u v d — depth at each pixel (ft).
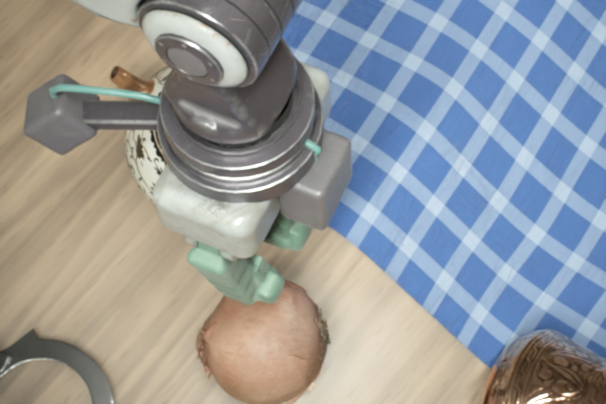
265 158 1.843
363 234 2.886
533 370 2.553
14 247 2.842
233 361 2.598
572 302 2.884
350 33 2.982
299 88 1.888
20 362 2.762
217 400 2.799
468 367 2.844
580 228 2.919
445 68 2.959
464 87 2.951
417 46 2.981
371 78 2.962
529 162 2.944
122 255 2.852
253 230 1.908
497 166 2.937
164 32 1.622
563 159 2.948
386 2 3.003
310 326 2.644
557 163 2.946
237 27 1.597
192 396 2.798
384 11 2.998
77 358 2.771
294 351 2.604
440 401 2.826
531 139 2.955
